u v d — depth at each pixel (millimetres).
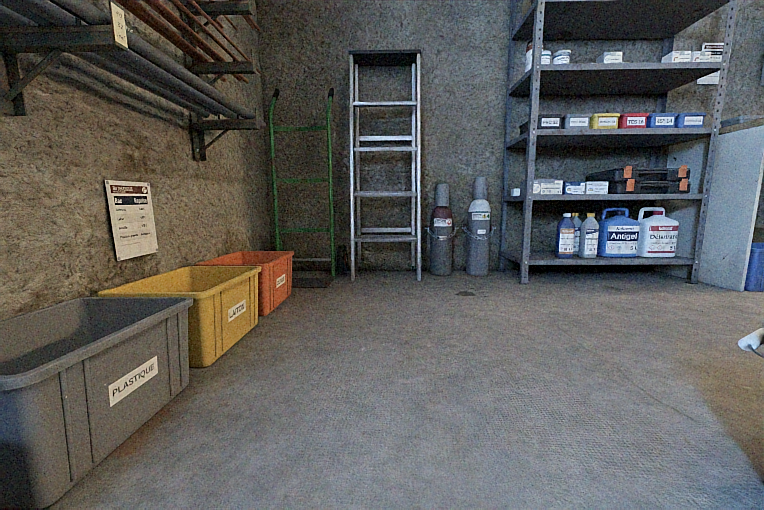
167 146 1214
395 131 2112
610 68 1672
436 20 2019
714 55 2013
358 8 2018
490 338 1094
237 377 853
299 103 2107
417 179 1939
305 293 1682
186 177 1320
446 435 632
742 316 1293
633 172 1777
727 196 1720
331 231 1987
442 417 686
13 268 716
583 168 2145
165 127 1206
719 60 2017
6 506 477
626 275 2063
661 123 1728
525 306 1440
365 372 875
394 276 2078
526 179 1770
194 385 816
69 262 842
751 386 795
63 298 828
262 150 2113
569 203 2182
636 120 1728
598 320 1258
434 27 2026
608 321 1247
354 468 554
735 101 2065
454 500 492
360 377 849
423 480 528
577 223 1986
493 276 2059
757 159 1580
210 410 715
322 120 2122
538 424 662
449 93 2080
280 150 2151
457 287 1786
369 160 2161
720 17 1992
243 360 948
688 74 1745
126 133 1025
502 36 2027
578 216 2184
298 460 572
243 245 1818
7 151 701
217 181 1546
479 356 963
